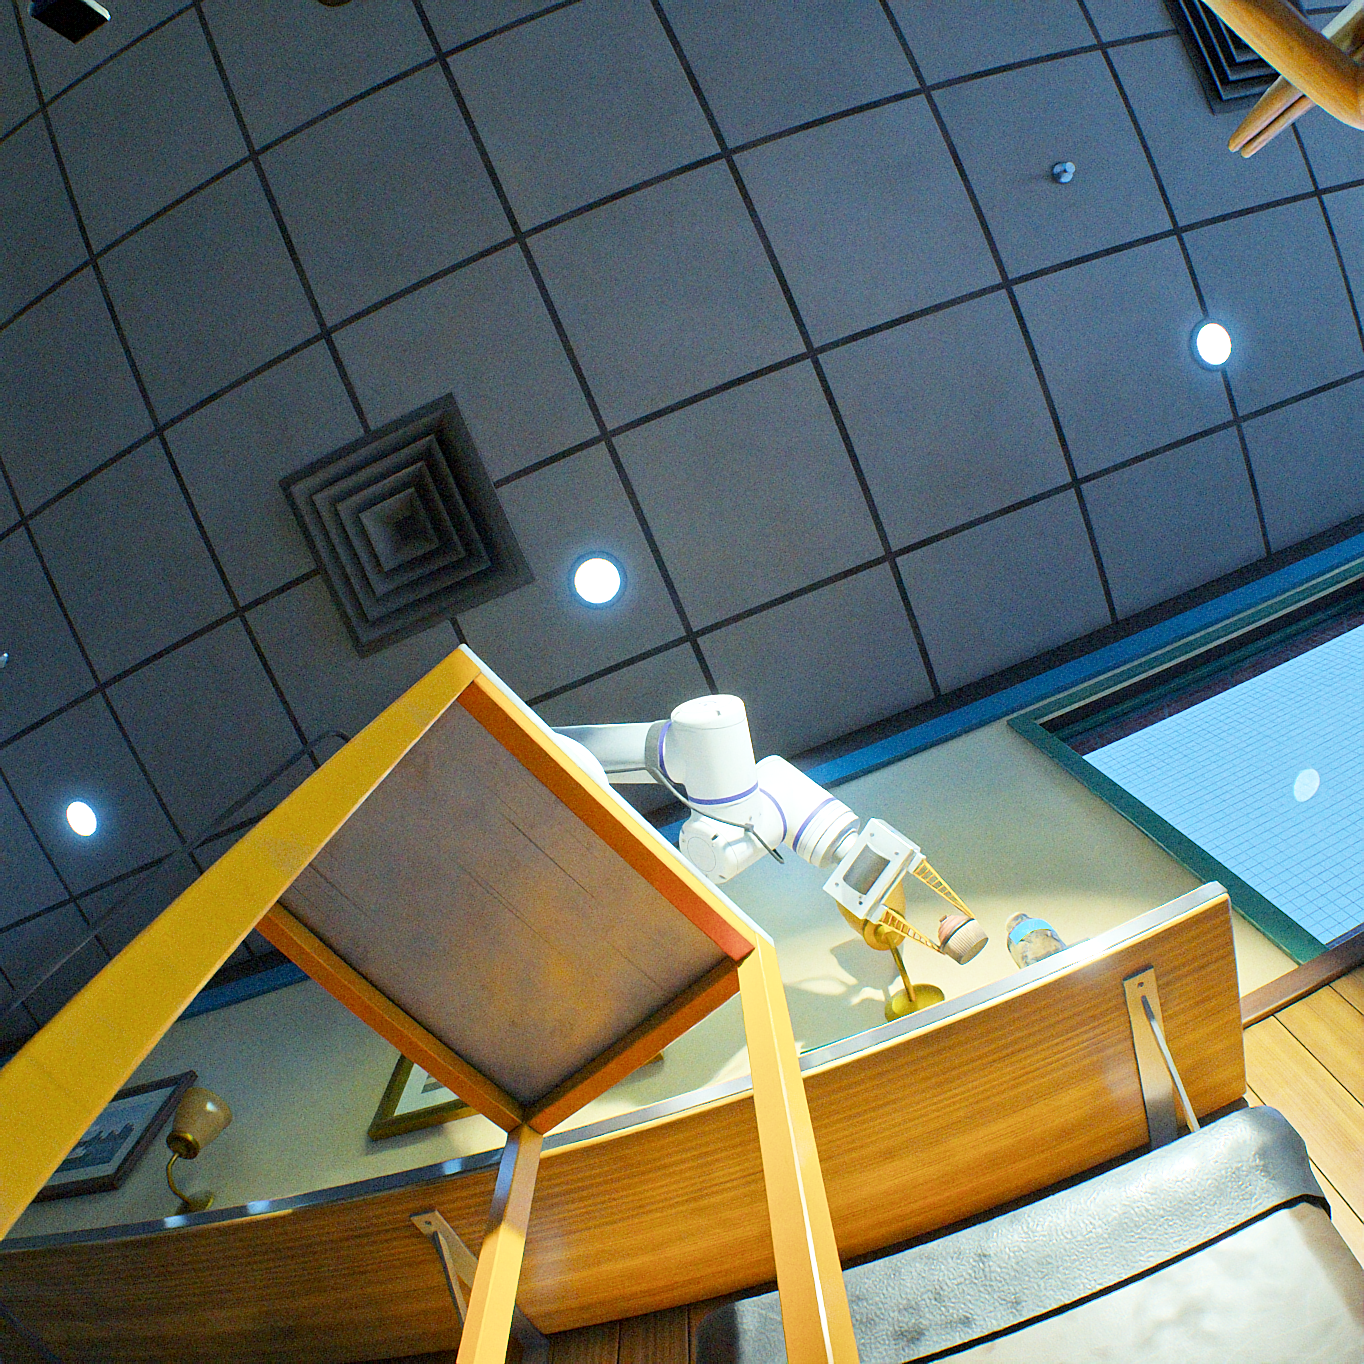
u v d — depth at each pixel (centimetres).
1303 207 205.4
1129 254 211.6
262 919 66.2
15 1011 276.8
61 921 265.1
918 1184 84.7
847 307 216.8
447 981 70.5
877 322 217.9
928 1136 82.7
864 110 201.7
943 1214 86.3
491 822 66.5
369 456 224.6
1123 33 192.8
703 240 211.8
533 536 232.6
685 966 70.2
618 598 236.7
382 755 42.1
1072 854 148.2
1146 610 238.1
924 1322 50.3
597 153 204.8
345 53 194.1
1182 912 76.8
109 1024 19.1
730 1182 83.9
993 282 214.7
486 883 67.9
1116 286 214.3
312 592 235.6
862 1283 54.7
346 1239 86.8
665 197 208.4
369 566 230.5
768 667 243.2
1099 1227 50.9
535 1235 86.2
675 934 69.3
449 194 206.9
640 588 236.8
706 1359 54.4
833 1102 81.1
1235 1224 46.2
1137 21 191.4
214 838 256.0
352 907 68.5
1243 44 203.6
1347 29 34.5
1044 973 78.4
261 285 211.7
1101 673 213.8
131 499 226.7
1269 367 219.6
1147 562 235.8
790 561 235.3
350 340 216.9
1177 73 195.6
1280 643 198.7
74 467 223.4
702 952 69.8
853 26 194.8
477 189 206.7
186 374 217.6
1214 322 215.4
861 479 229.4
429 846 67.0
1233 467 228.0
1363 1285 38.2
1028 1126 82.9
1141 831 143.8
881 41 195.9
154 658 239.9
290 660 240.8
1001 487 230.1
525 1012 71.4
